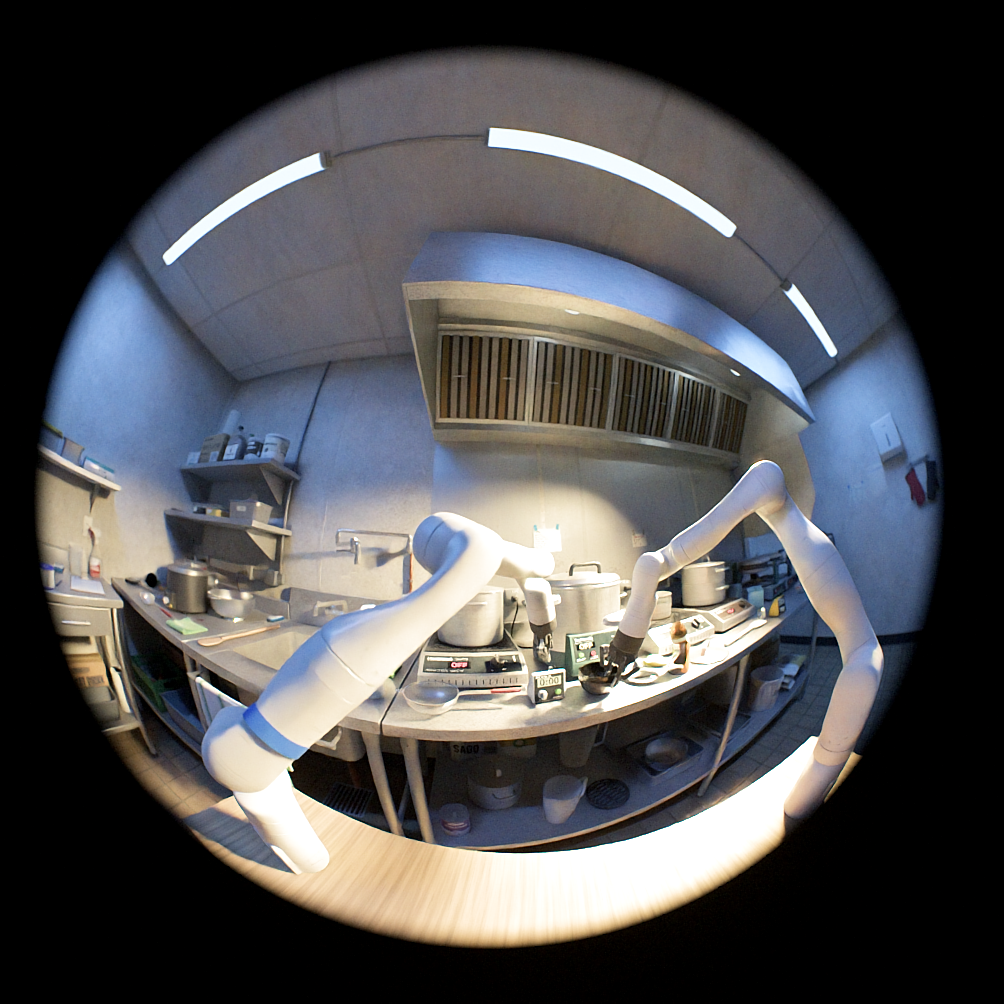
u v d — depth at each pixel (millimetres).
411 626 231
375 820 393
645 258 764
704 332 602
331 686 165
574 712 455
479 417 1305
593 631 724
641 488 1445
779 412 1025
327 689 162
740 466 1500
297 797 148
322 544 1191
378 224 646
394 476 1332
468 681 612
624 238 689
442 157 361
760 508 302
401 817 345
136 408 432
